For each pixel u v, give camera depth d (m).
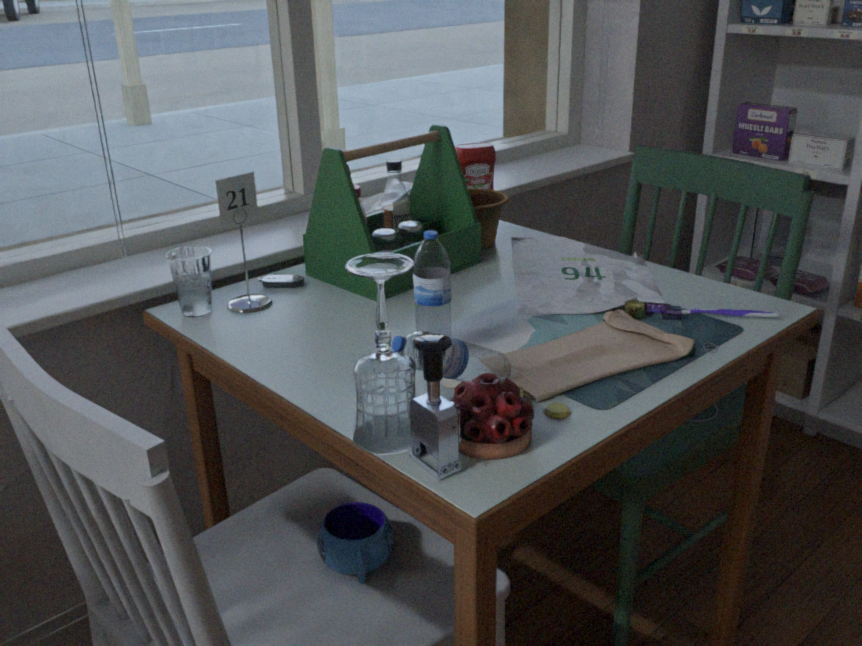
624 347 1.143
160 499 0.713
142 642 1.067
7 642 1.370
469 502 0.846
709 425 1.523
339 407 1.029
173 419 1.467
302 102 1.649
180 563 0.747
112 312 1.333
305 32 1.608
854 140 2.113
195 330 1.250
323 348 1.184
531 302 1.316
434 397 0.868
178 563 0.747
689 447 1.460
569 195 2.052
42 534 1.361
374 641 1.062
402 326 1.248
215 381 1.293
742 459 1.381
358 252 1.331
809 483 2.121
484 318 1.266
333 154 1.300
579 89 2.212
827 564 1.843
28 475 1.316
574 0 2.099
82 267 1.442
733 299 1.316
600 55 2.122
